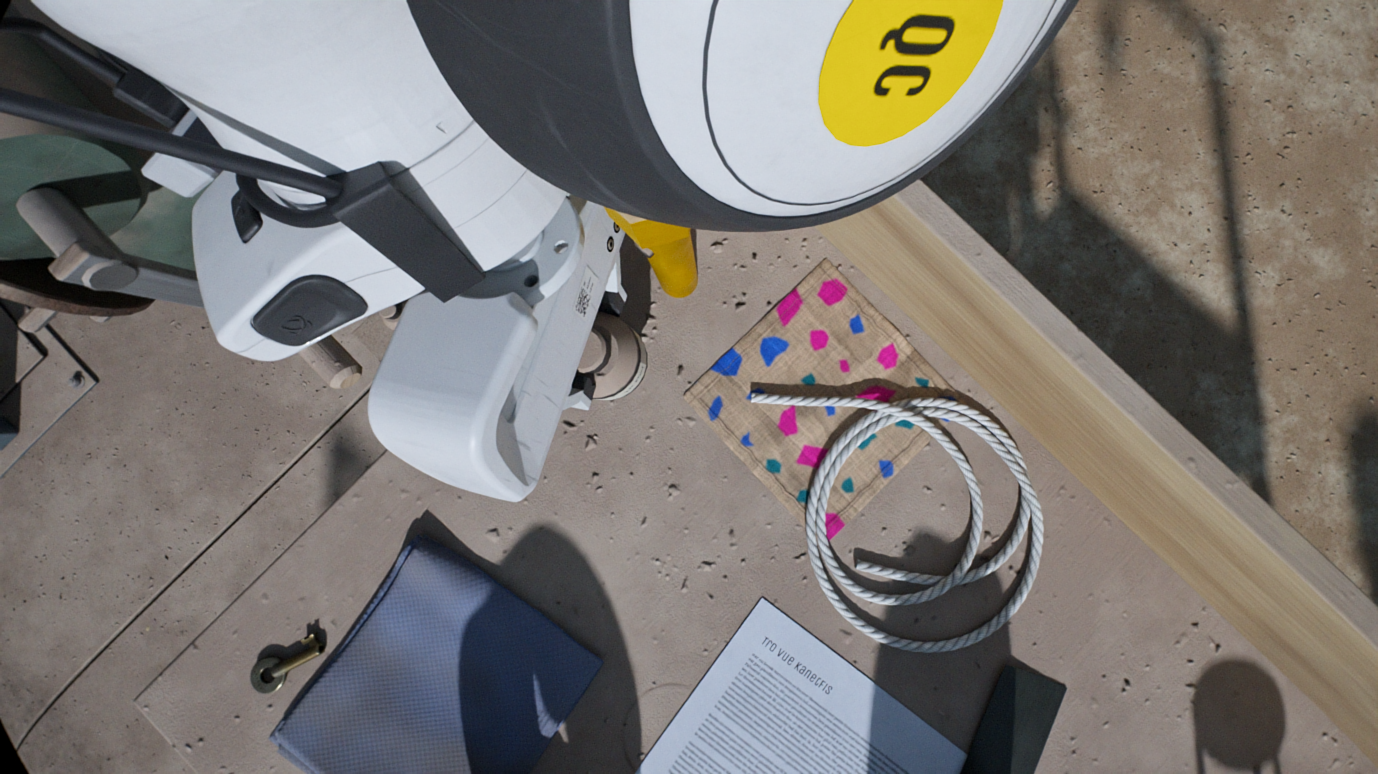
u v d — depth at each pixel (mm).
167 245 453
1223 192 1346
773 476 401
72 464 1294
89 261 312
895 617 395
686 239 294
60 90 329
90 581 1273
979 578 397
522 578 397
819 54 56
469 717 384
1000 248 1336
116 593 1271
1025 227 1340
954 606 395
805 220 85
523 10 53
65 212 323
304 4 105
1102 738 388
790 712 388
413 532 399
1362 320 1322
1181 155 1354
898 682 391
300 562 398
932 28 58
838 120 64
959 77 66
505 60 59
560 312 248
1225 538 306
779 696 389
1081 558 398
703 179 70
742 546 398
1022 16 64
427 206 150
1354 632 281
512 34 56
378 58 121
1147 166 1352
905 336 410
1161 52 1374
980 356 367
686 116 60
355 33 115
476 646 387
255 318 161
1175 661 392
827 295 411
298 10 105
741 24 52
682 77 56
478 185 155
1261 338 1319
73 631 1264
